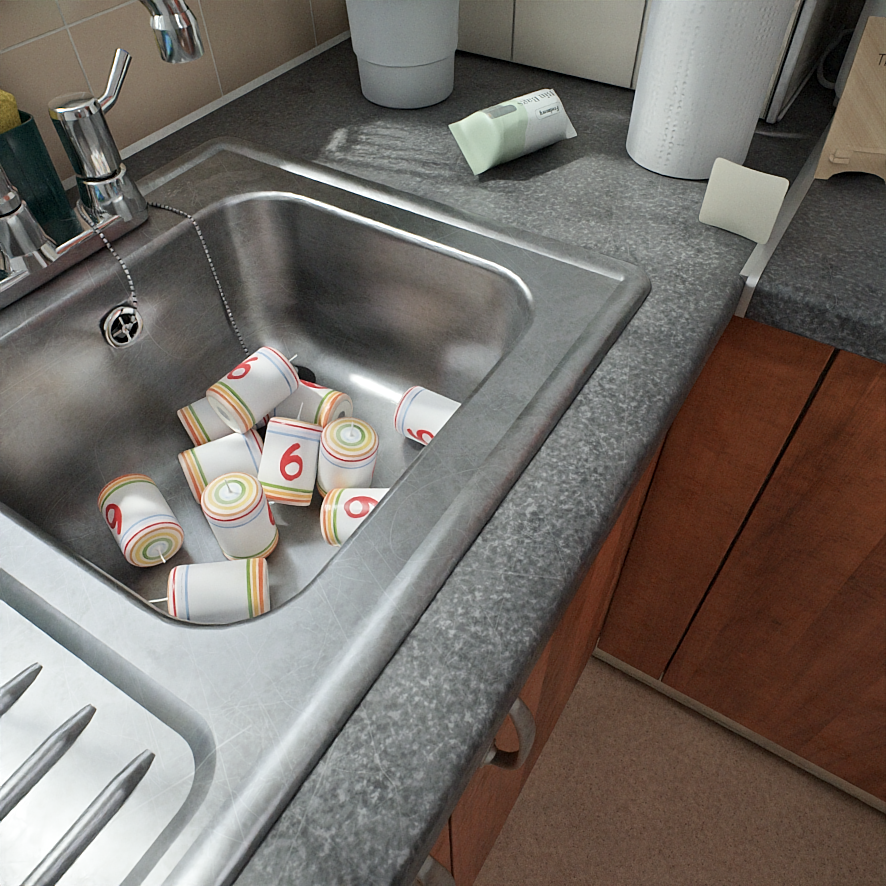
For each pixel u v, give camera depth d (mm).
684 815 1132
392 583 383
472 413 466
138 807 320
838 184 653
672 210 628
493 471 428
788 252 584
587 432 456
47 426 574
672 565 904
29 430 562
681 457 768
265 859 299
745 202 575
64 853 304
